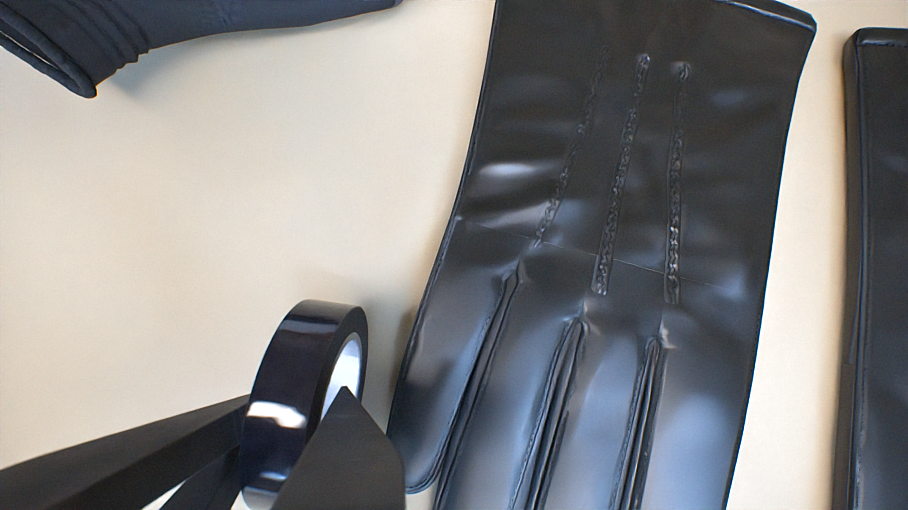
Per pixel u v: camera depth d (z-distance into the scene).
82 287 0.174
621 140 0.167
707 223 0.159
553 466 0.146
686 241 0.159
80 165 0.184
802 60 0.177
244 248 0.177
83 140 0.187
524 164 0.164
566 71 0.173
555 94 0.172
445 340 0.153
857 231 0.169
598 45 0.175
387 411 0.164
